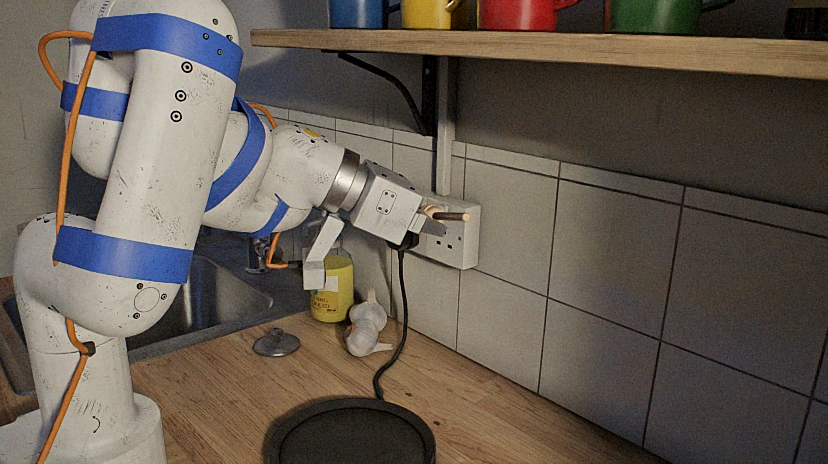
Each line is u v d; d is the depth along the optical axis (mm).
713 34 571
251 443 704
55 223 498
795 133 535
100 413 542
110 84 503
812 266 537
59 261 448
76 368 499
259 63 1206
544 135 737
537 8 558
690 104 600
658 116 627
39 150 1714
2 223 1695
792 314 557
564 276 744
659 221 639
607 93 665
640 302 673
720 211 590
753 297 581
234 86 484
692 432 654
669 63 398
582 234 714
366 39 622
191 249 481
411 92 896
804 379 559
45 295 471
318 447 675
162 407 766
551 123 726
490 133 799
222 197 623
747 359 596
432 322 946
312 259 747
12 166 1679
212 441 705
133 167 431
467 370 871
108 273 429
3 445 547
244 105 626
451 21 665
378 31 608
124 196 430
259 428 731
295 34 715
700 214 605
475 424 749
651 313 666
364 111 986
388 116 945
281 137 687
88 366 526
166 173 442
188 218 465
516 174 770
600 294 710
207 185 478
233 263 1244
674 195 622
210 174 479
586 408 756
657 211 639
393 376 851
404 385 830
